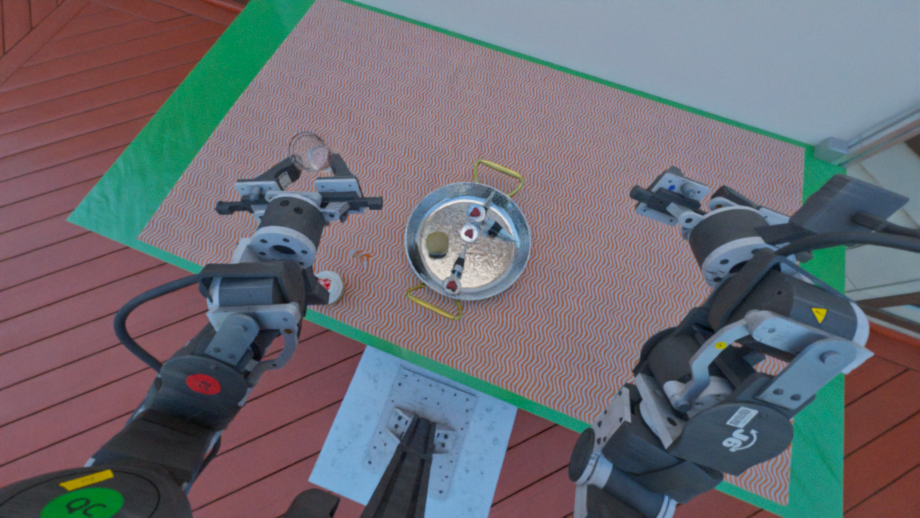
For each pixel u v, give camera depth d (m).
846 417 1.289
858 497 1.205
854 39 0.575
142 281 1.374
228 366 0.253
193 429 0.296
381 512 0.317
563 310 0.631
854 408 1.300
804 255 0.290
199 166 0.704
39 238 1.419
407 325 0.614
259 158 0.715
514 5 0.733
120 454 0.221
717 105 0.767
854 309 0.195
